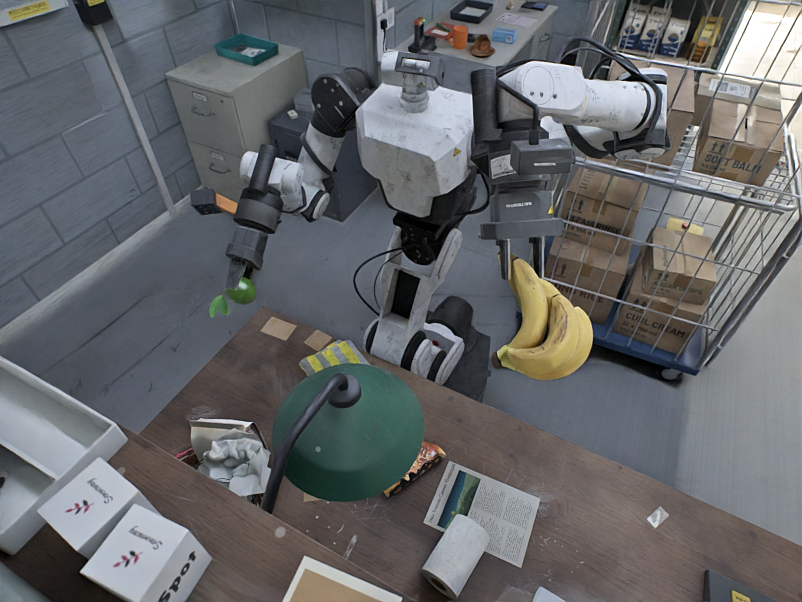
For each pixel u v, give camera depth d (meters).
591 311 2.072
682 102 1.528
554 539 0.884
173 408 1.045
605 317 2.143
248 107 2.523
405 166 1.122
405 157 1.101
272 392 1.076
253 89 2.511
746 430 2.041
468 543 0.813
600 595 0.827
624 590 0.832
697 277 1.862
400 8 2.641
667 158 1.599
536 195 0.730
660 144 0.814
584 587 0.834
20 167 2.104
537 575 0.845
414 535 0.885
